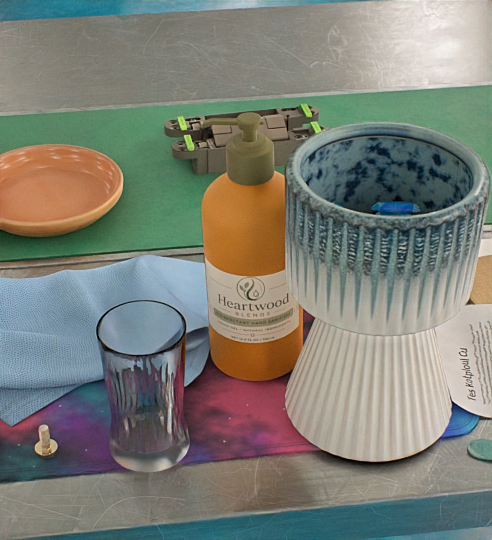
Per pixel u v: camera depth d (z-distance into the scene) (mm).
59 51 1504
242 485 879
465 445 913
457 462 898
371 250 767
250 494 871
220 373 980
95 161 1231
